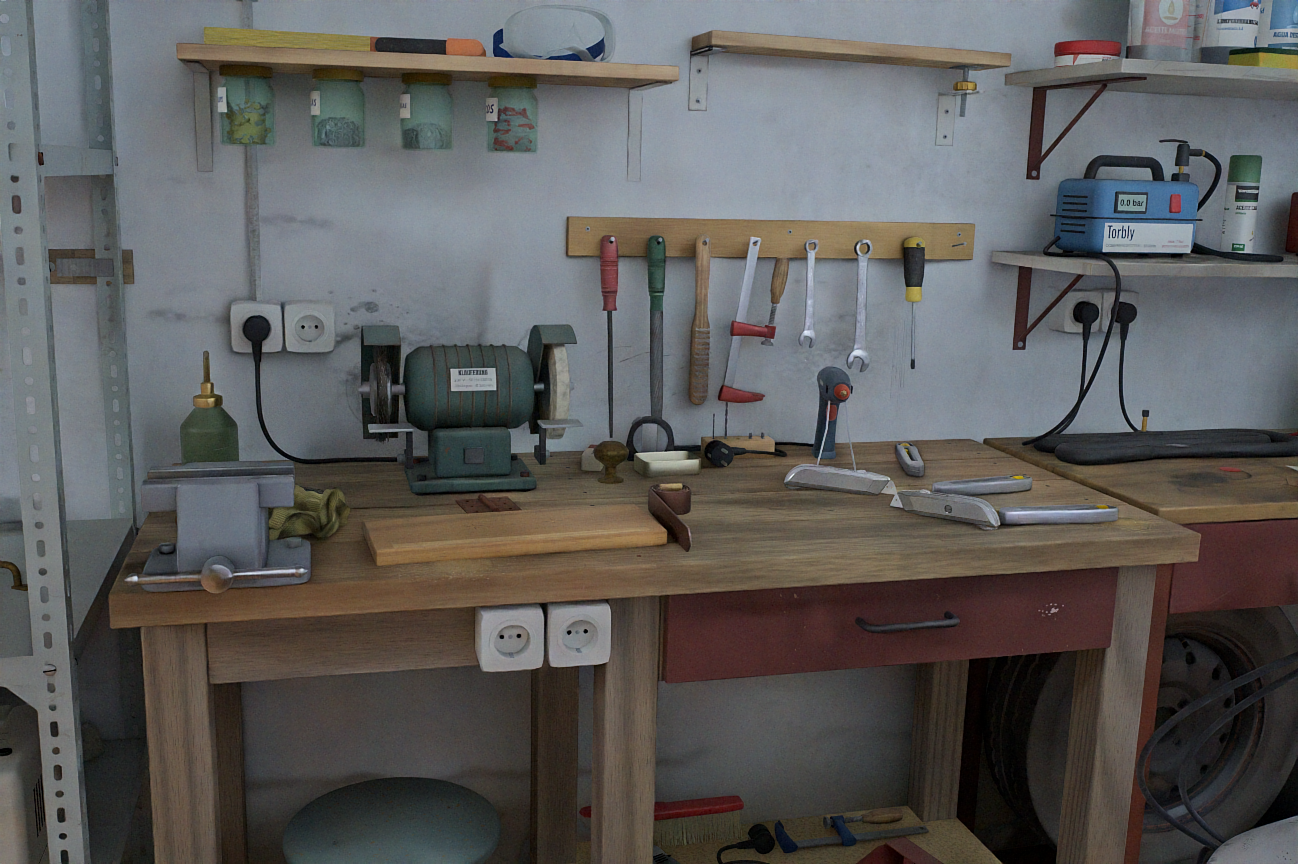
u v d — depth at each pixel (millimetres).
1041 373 2204
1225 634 2170
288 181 1825
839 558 1477
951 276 2123
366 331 1669
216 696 1832
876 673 2238
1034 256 2005
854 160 2039
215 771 1425
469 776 2079
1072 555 1558
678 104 1948
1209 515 1745
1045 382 2209
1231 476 1928
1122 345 2160
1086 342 2139
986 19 2049
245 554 1218
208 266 1820
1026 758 2116
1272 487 1863
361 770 2029
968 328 2150
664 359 2023
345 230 1859
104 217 1752
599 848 1544
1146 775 1819
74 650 1353
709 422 2064
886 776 2286
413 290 1901
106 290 1772
